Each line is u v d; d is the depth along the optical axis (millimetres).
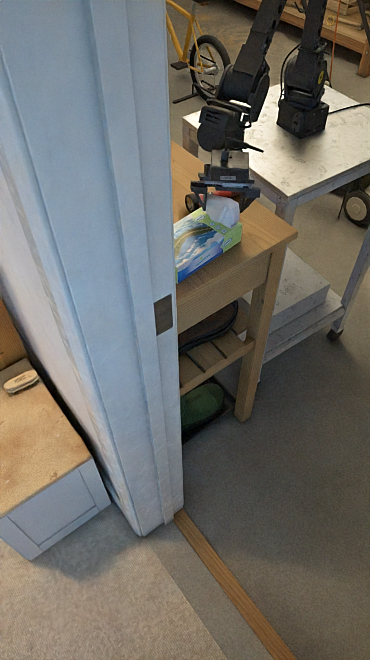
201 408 1623
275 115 1288
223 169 804
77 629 1301
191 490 1544
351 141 1205
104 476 1498
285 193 1069
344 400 1747
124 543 1443
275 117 1281
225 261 975
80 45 391
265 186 1120
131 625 1307
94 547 1436
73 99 418
